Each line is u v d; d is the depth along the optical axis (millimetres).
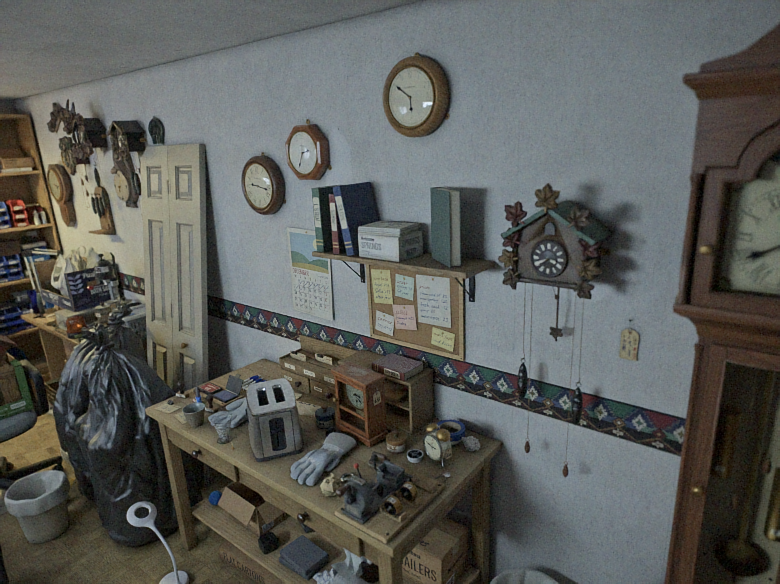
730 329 1171
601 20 1376
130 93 2955
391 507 1530
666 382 1507
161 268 2980
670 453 1551
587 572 1842
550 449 1809
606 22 1370
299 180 2261
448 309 1916
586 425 1700
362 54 1885
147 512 2476
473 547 2051
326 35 1966
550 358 1720
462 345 1917
